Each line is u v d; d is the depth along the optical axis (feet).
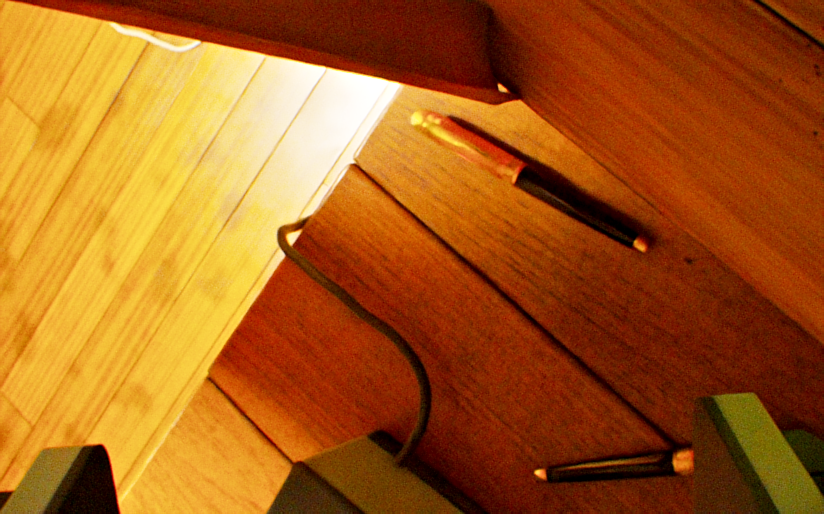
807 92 1.471
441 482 1.962
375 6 1.353
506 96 1.593
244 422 2.179
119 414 5.394
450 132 1.918
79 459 0.450
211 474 2.215
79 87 5.399
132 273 5.321
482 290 1.960
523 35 1.628
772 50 1.486
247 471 2.180
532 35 1.622
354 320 2.067
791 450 0.410
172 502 2.258
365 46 1.319
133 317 5.331
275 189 4.977
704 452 0.455
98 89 5.353
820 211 1.471
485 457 1.973
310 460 1.803
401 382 2.034
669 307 1.827
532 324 1.930
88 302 5.438
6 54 5.582
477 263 1.962
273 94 4.957
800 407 1.750
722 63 1.514
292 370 2.127
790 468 0.398
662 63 1.547
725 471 0.421
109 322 5.391
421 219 2.006
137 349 5.330
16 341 5.642
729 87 1.512
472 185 1.959
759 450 0.412
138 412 5.347
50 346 5.549
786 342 1.754
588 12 1.587
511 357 1.944
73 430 5.515
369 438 1.974
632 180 1.573
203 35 1.011
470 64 1.589
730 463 0.412
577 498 1.907
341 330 2.080
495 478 1.967
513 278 1.936
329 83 4.841
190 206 5.166
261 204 5.010
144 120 5.253
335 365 2.088
